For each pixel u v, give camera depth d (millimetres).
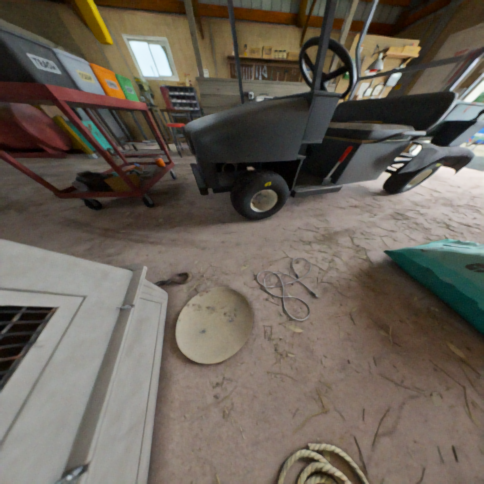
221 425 365
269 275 719
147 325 430
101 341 274
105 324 292
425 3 2768
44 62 564
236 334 518
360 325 551
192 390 411
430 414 385
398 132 870
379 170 1136
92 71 791
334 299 629
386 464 328
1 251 199
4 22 1920
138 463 294
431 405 398
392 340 515
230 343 497
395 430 364
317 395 408
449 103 799
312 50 3257
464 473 321
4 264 198
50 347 209
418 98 888
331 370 450
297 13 2914
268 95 2456
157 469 318
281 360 466
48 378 197
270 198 990
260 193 940
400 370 453
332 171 1010
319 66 487
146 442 320
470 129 999
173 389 412
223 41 3016
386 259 819
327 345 500
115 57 3036
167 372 439
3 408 160
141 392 346
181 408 385
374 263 794
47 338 210
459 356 483
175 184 1668
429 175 1376
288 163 894
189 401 395
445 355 484
